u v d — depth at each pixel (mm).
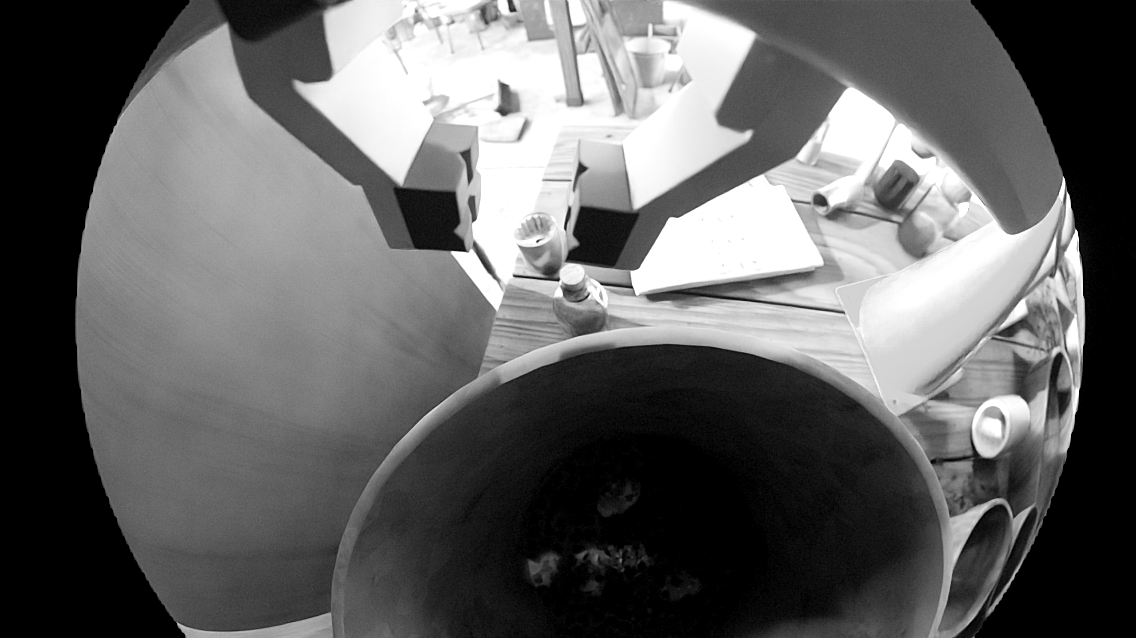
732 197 314
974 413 197
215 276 101
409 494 93
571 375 103
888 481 76
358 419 204
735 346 86
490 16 2913
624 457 230
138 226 55
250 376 124
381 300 219
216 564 81
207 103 72
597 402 138
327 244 167
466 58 2519
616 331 93
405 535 96
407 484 90
